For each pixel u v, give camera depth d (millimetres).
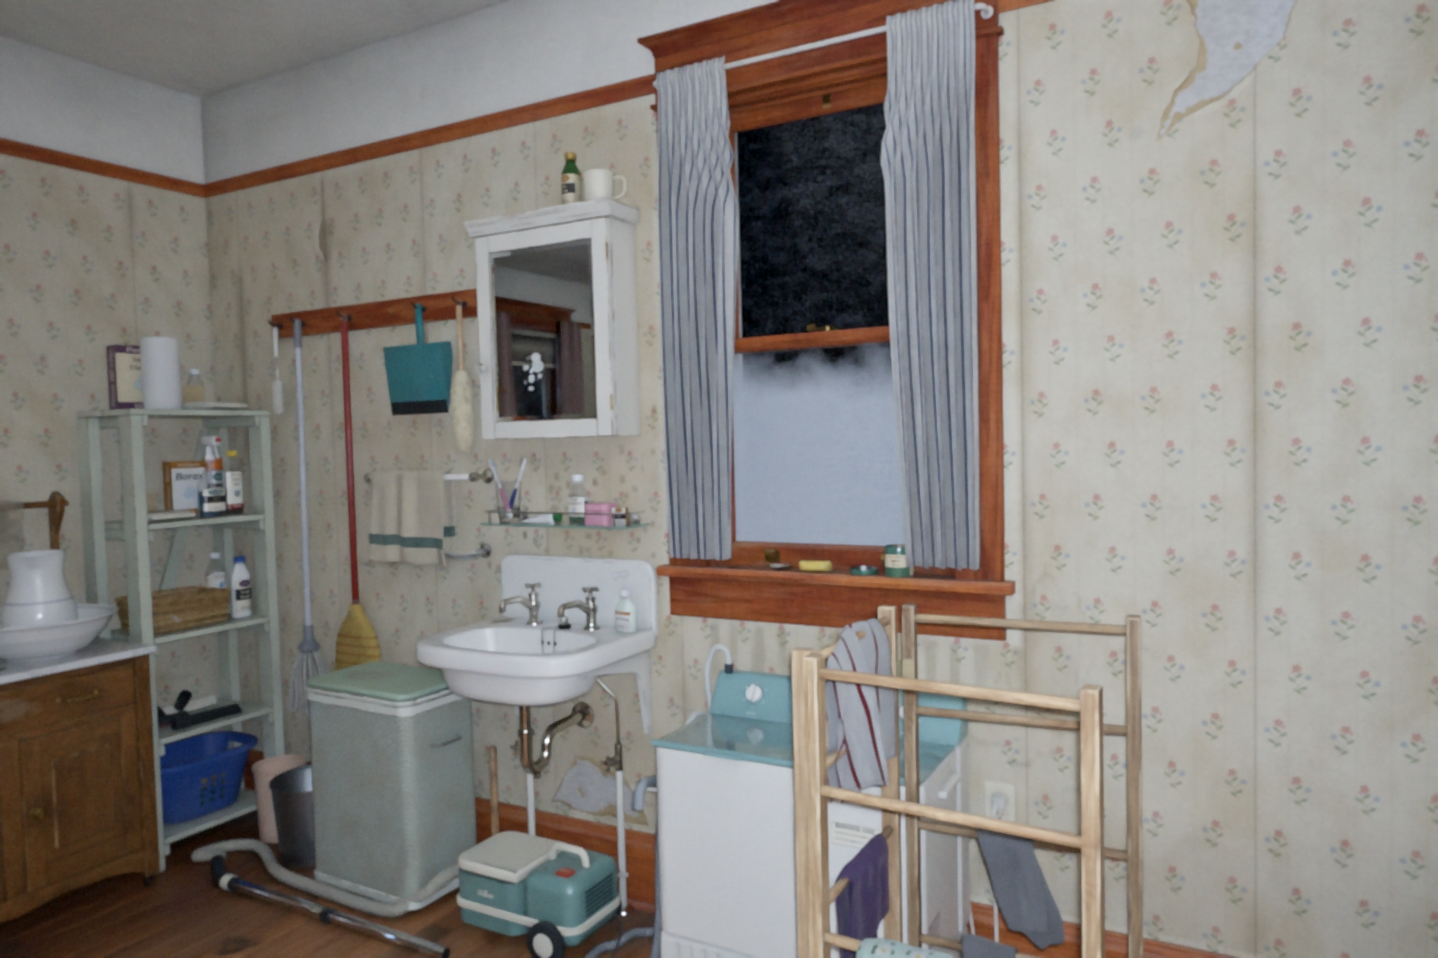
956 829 1781
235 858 3107
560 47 2726
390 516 3037
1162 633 2043
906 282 2219
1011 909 1737
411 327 3063
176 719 3092
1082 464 2104
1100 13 2041
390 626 3177
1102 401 2078
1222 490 1975
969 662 2247
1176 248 1993
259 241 3401
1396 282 1816
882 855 1706
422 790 2700
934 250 2192
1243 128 1924
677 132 2491
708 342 2469
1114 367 2062
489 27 2847
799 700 1447
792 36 2360
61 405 3105
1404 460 1824
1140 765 1634
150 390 3046
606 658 2431
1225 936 2013
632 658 2603
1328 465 1883
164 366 3056
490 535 2945
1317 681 1910
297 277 3313
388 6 2827
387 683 2785
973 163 2123
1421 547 1817
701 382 2508
